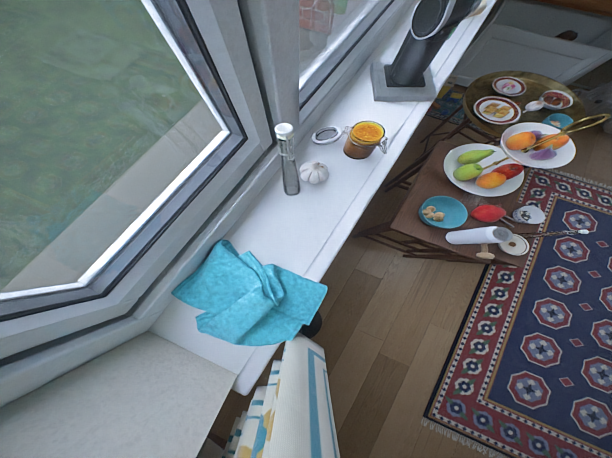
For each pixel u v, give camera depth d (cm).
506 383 96.8
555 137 47.6
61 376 19.0
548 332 102.9
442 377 97.8
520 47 117.2
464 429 91.7
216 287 29.3
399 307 107.6
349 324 105.3
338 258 115.2
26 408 15.8
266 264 32.5
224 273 29.4
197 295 29.3
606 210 121.7
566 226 119.0
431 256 89.7
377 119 40.7
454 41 47.0
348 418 93.9
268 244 33.4
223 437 92.1
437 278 111.8
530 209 79.8
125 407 18.6
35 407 16.0
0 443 13.5
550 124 80.6
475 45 123.6
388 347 102.2
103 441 15.6
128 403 19.0
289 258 32.8
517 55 121.0
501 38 116.3
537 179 127.9
